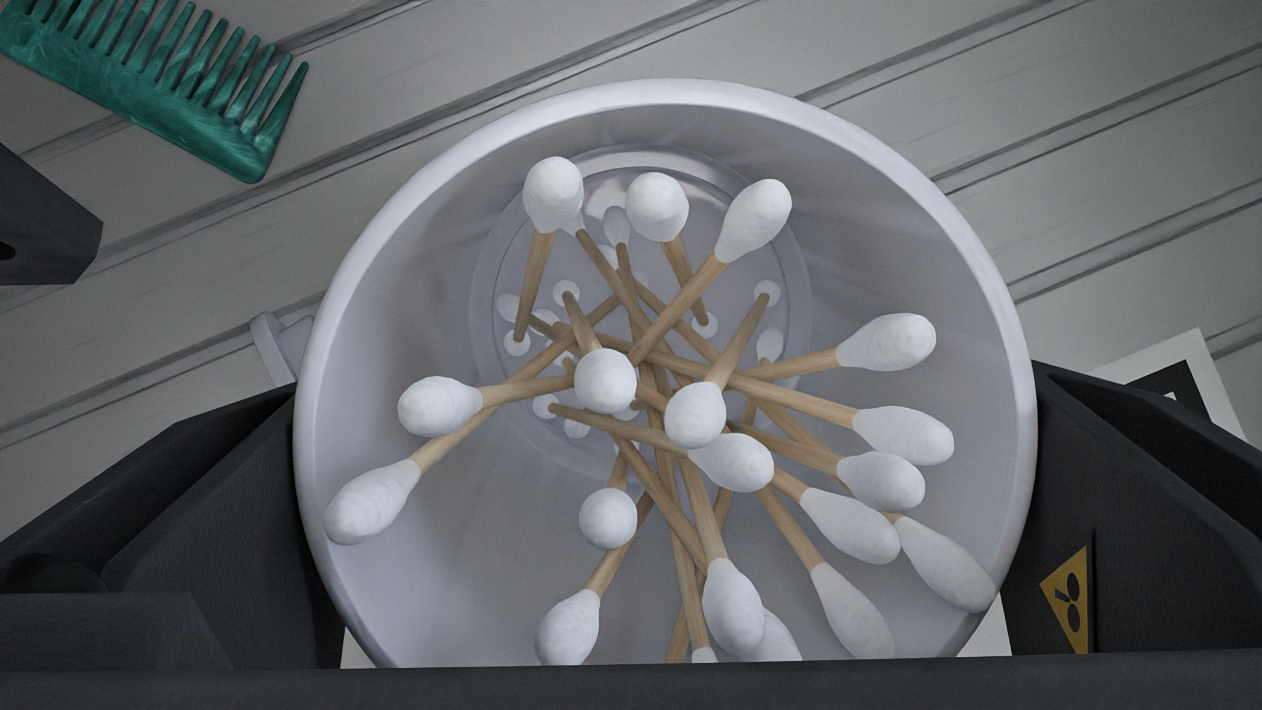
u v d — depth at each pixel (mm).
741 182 166
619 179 170
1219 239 422
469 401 76
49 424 432
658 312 143
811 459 92
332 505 73
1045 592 83
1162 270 421
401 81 425
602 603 125
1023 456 84
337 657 94
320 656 89
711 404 72
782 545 131
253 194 433
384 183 424
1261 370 419
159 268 423
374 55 426
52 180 424
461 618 103
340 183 424
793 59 425
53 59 422
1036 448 84
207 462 85
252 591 74
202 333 421
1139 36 425
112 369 421
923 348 75
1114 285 421
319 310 80
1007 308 81
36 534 74
